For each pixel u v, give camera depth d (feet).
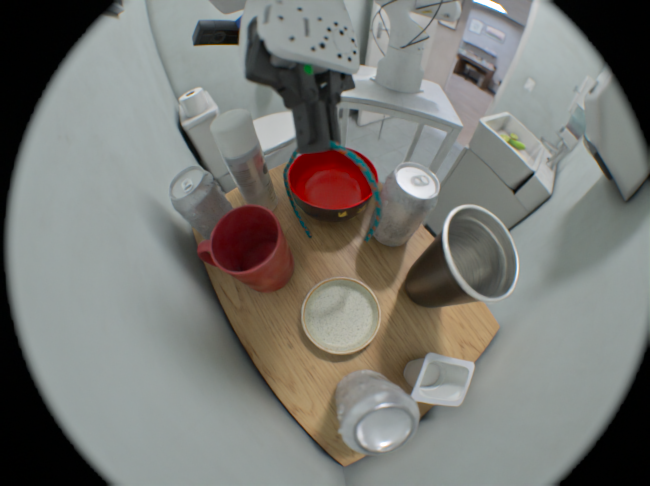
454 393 0.550
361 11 2.635
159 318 0.387
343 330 0.795
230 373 0.554
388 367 0.753
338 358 0.768
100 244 0.256
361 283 0.832
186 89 2.536
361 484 0.389
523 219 1.998
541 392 0.272
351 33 0.355
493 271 0.563
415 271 0.719
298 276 0.909
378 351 0.783
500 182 2.070
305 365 0.750
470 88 9.974
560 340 0.359
